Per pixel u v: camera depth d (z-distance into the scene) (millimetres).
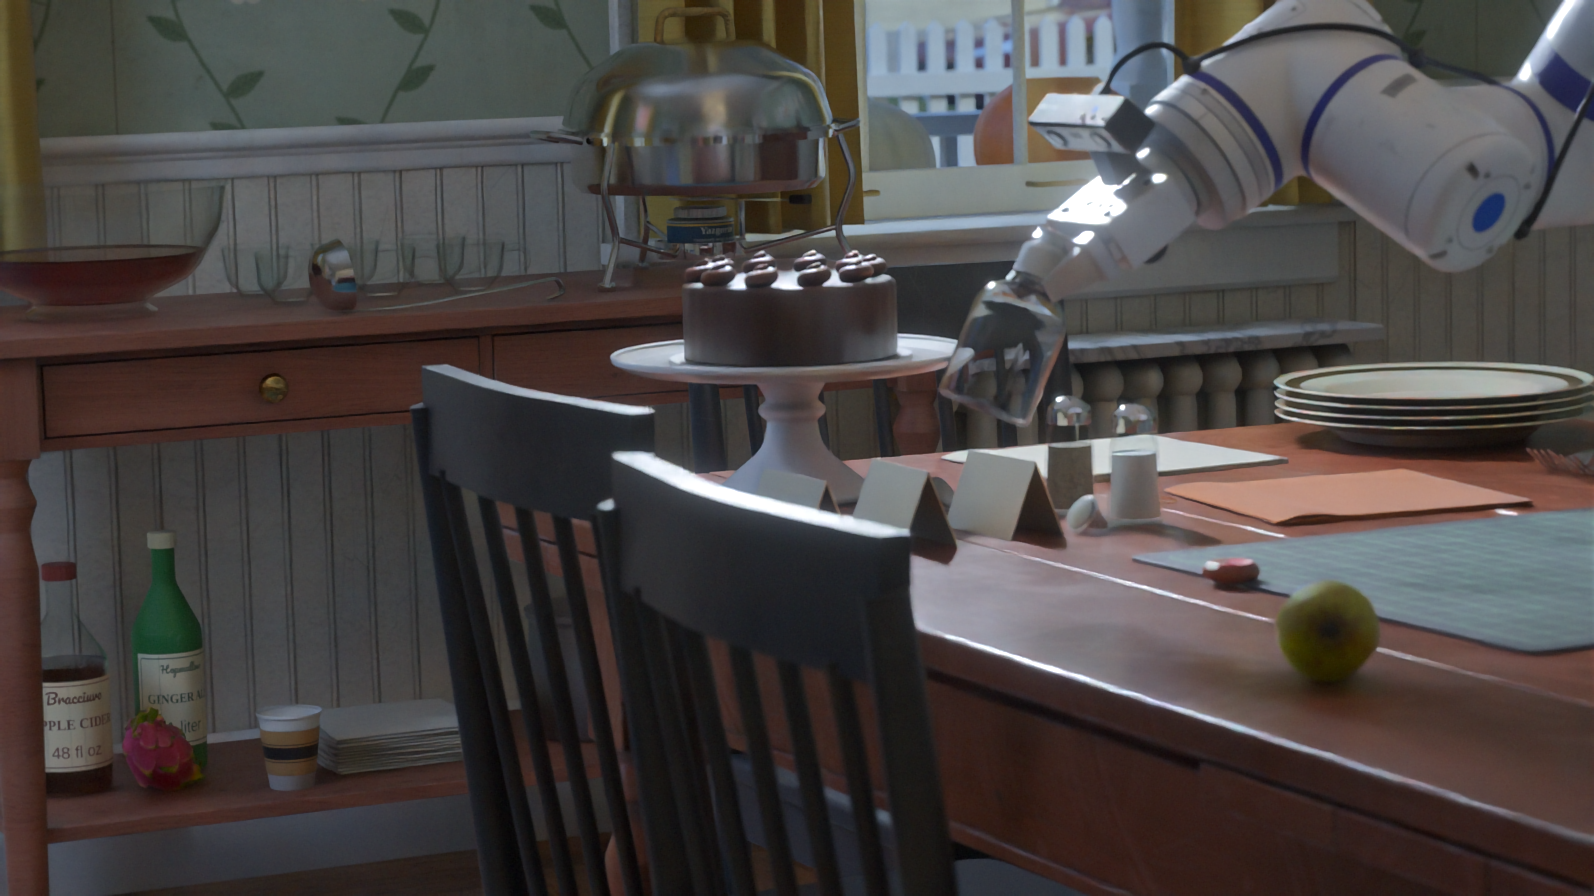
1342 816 1952
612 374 4543
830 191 5208
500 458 2565
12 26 4631
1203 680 2178
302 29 4929
